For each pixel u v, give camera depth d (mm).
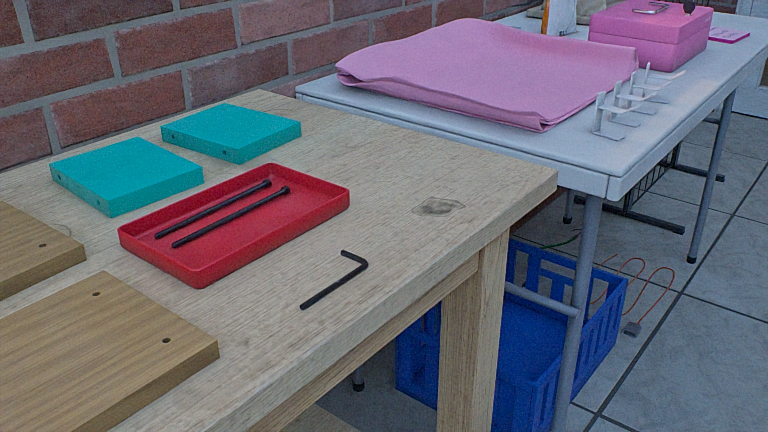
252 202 744
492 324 906
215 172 824
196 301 582
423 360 1625
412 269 627
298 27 1189
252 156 859
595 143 958
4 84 821
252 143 852
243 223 701
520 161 851
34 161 881
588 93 1128
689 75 1267
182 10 995
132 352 493
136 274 620
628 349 1694
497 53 1365
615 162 898
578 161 909
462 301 875
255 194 762
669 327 1776
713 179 1918
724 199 2446
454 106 1056
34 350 494
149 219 681
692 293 1912
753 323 1787
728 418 1479
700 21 1343
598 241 2180
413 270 625
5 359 485
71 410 440
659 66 1285
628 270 2024
